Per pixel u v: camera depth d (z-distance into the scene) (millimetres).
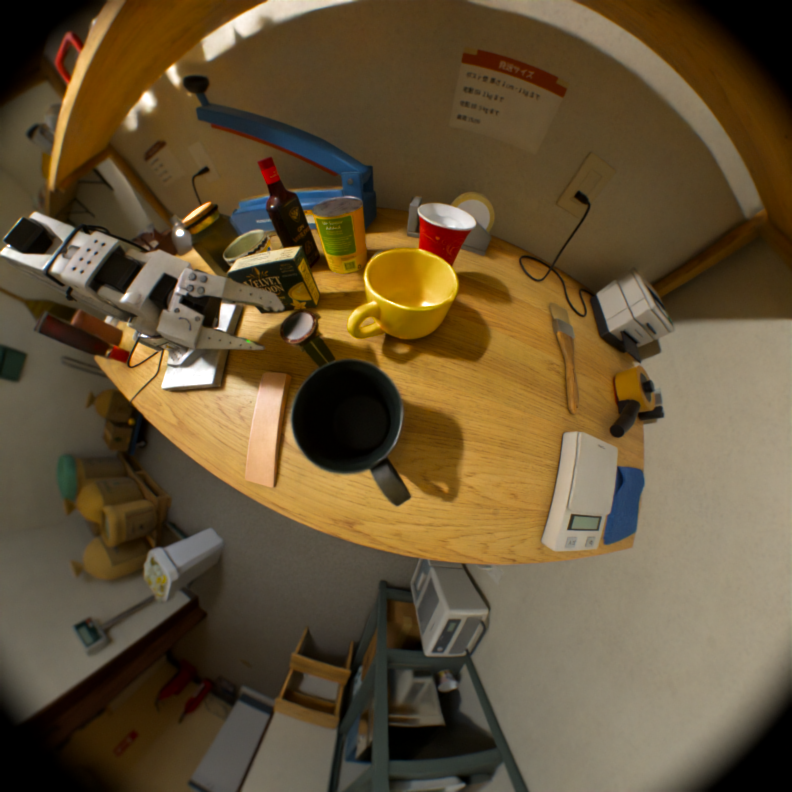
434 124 136
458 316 245
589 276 285
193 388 197
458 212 167
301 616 701
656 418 182
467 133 137
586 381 235
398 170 235
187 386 186
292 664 425
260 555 799
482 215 221
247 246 220
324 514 177
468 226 169
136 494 602
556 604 250
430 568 682
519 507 185
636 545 155
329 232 182
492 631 365
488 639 352
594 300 275
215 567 723
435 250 186
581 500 154
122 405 663
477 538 175
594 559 232
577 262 274
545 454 202
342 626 703
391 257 177
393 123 144
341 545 863
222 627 564
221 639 518
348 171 180
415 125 143
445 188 253
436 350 229
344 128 155
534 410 216
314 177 260
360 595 780
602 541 165
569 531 150
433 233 164
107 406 539
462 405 213
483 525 179
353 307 241
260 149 172
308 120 132
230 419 195
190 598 555
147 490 686
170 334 85
